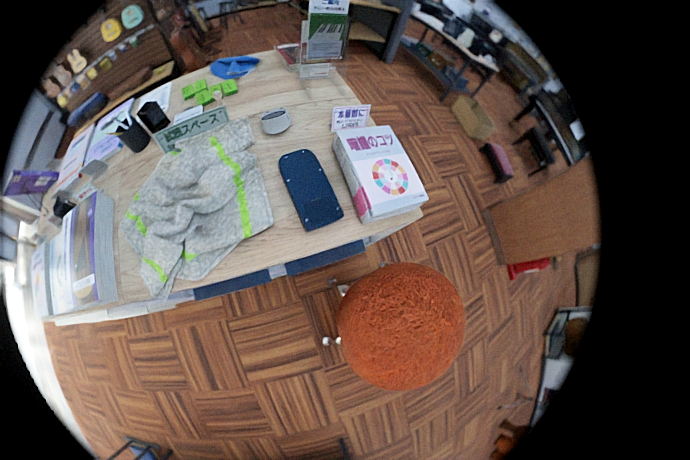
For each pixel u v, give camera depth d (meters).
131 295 0.360
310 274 1.092
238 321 1.020
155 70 1.322
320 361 0.974
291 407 0.895
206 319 1.015
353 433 0.838
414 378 0.428
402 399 0.896
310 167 0.417
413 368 0.426
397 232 1.158
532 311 0.994
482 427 0.718
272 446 0.805
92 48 0.587
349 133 0.396
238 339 0.995
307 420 0.871
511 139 1.532
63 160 0.473
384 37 1.391
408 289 0.524
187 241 0.363
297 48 0.538
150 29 0.848
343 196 0.425
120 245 0.388
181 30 0.858
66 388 0.660
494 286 1.071
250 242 0.398
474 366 0.921
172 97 0.515
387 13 1.102
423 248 1.137
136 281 0.369
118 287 0.362
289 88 0.512
